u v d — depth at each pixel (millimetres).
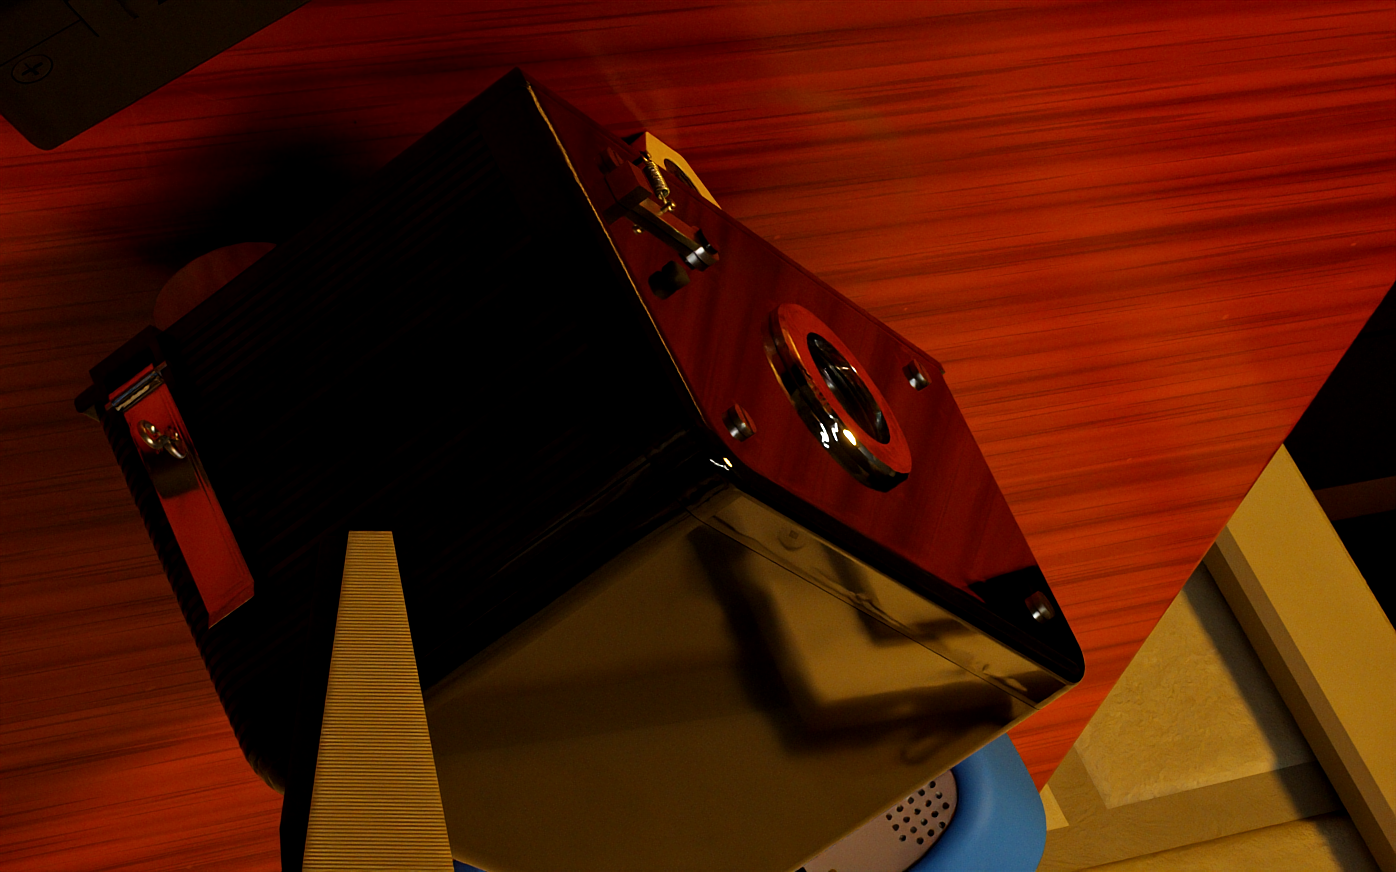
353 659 251
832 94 504
